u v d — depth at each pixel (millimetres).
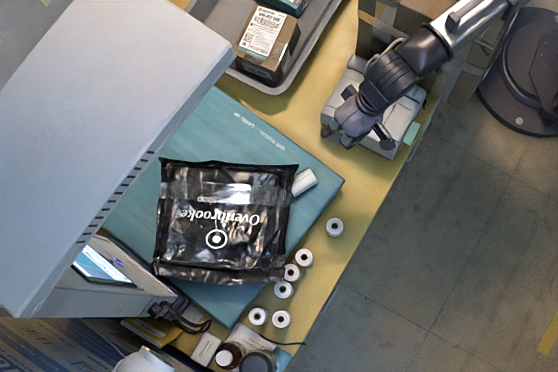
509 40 2363
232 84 1752
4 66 1476
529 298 2308
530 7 2433
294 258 1666
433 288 2346
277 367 1555
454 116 2438
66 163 843
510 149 2400
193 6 1718
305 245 1669
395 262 2372
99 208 833
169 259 1564
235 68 1749
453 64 1440
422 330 2325
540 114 2364
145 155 849
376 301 2356
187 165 1614
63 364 1054
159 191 1665
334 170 1692
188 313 1663
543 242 2336
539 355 2272
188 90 844
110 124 846
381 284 2364
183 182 1592
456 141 2422
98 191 833
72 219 831
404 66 1188
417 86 1581
